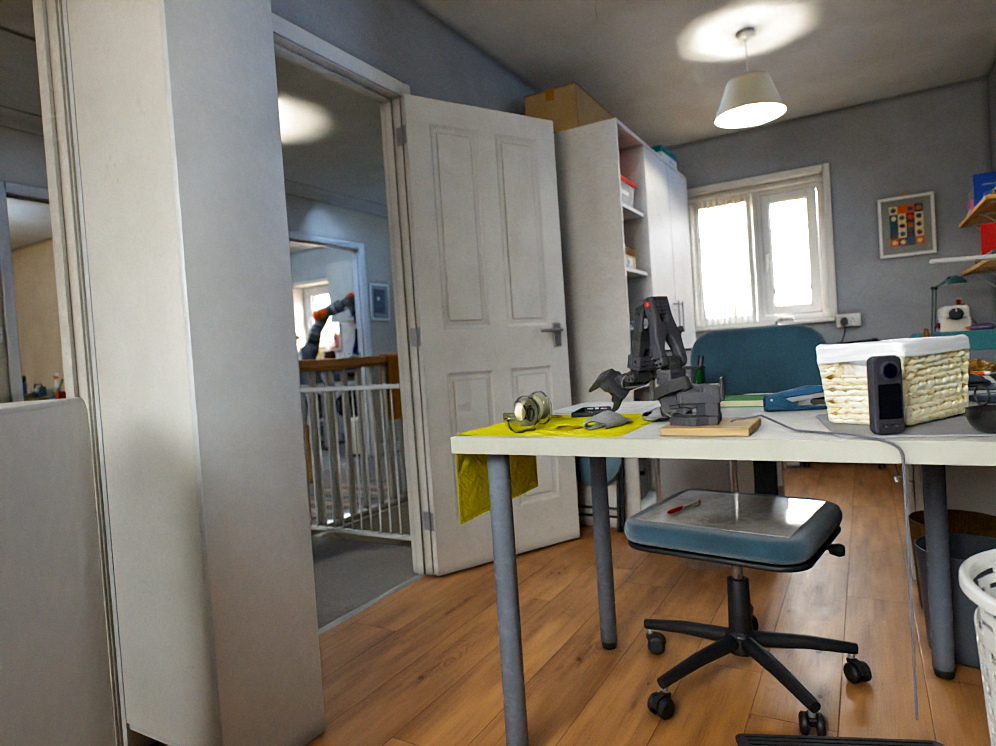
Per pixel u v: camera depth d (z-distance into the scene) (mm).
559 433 1284
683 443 1101
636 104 4059
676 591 2298
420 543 2654
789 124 4560
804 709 1522
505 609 1374
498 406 2781
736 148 4747
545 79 3594
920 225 4192
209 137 1367
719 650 1613
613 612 1886
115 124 1401
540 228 2928
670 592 2292
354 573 2737
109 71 1402
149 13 1319
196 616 1351
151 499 1411
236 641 1366
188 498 1343
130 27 1354
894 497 3369
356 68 2367
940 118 4118
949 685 1582
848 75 3828
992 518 1993
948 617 1599
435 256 2624
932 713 1473
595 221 3127
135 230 1385
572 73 3540
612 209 3081
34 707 893
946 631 1600
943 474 1591
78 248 1502
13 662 837
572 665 1811
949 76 3950
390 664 1891
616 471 3066
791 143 4560
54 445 1054
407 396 2646
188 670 1376
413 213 2573
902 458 932
